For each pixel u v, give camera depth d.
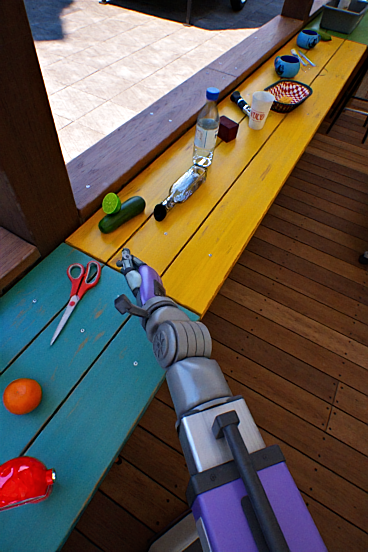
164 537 1.023
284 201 2.382
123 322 0.642
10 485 0.353
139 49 3.922
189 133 1.085
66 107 2.963
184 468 1.310
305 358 1.640
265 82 1.377
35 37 3.901
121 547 1.149
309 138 1.125
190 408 0.347
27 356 0.586
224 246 0.786
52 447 0.502
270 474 0.289
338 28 1.856
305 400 1.512
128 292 0.685
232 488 0.281
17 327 0.618
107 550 1.141
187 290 0.700
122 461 1.308
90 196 0.785
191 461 0.321
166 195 0.884
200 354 0.410
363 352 1.686
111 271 0.715
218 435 0.306
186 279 0.717
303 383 1.561
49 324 0.627
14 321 0.625
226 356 1.614
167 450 1.344
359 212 2.371
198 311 0.670
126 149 0.915
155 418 1.415
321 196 2.451
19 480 0.358
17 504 0.388
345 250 2.125
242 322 1.739
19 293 0.663
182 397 0.359
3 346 0.593
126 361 0.594
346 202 2.431
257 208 0.880
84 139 2.673
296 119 1.201
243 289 1.872
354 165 2.742
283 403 1.496
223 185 0.930
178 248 0.771
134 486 1.260
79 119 2.853
